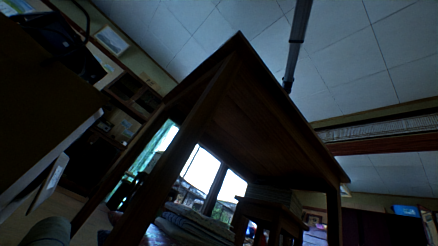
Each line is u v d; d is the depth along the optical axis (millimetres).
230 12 2054
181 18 2369
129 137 2635
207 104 372
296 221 706
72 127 209
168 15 2412
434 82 1790
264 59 2350
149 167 1784
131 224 230
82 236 729
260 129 757
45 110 196
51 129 197
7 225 513
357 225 3203
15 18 1455
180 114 903
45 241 325
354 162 3252
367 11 1575
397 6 1477
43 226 408
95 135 2066
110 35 2775
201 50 2652
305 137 667
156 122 778
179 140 307
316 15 1747
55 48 1661
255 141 850
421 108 1914
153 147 2925
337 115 2584
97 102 234
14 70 187
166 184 273
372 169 3204
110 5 2676
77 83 224
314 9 1716
